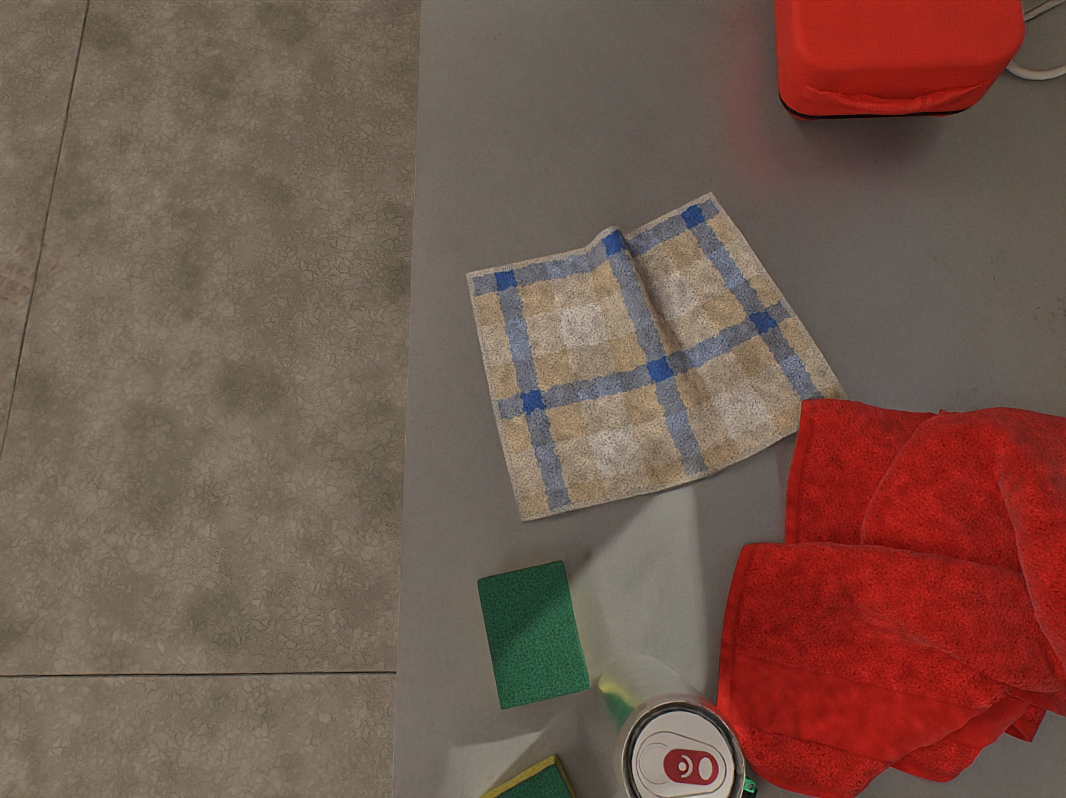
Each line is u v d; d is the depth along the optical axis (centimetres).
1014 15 44.6
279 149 157.1
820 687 42.0
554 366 47.8
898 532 42.0
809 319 48.7
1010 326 48.2
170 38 166.1
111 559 133.5
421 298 49.8
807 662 42.4
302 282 148.2
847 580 41.0
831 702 41.6
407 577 44.7
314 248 150.3
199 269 149.6
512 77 54.7
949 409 46.8
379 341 144.2
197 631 129.6
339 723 124.8
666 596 44.0
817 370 47.3
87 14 168.5
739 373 47.4
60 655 129.0
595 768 41.4
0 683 128.0
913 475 42.2
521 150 52.9
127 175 156.2
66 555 133.9
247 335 145.2
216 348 144.6
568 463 46.0
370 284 147.7
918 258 49.8
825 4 46.7
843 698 41.5
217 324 146.0
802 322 48.7
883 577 40.1
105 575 132.7
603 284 48.9
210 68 163.5
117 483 137.5
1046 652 38.0
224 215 152.9
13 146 159.0
